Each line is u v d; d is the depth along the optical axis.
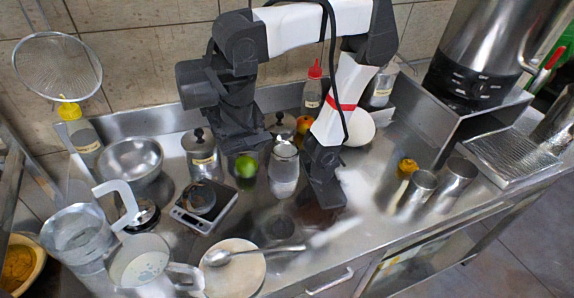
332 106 0.618
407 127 0.983
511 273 1.568
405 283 1.338
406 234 0.697
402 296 1.445
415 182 0.793
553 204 1.923
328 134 0.649
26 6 0.578
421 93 0.937
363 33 0.529
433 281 1.508
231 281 0.589
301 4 0.457
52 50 0.620
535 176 0.845
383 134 0.949
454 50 0.841
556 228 1.792
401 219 0.726
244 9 0.449
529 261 1.625
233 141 0.553
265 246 0.651
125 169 0.770
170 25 0.706
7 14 0.575
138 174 0.762
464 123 1.021
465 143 0.906
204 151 0.734
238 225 0.683
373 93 0.937
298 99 0.997
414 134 0.960
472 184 0.824
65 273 0.582
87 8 0.619
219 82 0.445
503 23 0.731
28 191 0.844
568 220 1.841
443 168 0.775
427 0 0.963
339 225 0.702
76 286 0.567
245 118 0.540
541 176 0.865
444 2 0.997
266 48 0.440
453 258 1.441
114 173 0.748
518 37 0.741
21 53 0.579
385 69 0.898
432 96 0.901
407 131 0.969
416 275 1.368
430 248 1.470
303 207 0.729
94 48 0.673
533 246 1.693
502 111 1.030
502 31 0.742
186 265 0.487
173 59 0.761
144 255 0.552
